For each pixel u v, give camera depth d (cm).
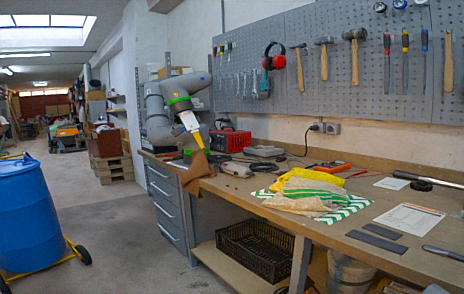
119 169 380.8
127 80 314.3
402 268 45.4
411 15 87.0
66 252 172.8
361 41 108.4
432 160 97.2
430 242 52.3
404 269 45.0
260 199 88.6
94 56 581.5
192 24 236.7
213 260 144.9
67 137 616.7
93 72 694.1
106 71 609.7
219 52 201.0
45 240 139.5
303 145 152.8
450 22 78.9
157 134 127.2
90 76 681.1
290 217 73.5
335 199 77.5
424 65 85.0
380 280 114.4
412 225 61.8
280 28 146.2
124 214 248.5
